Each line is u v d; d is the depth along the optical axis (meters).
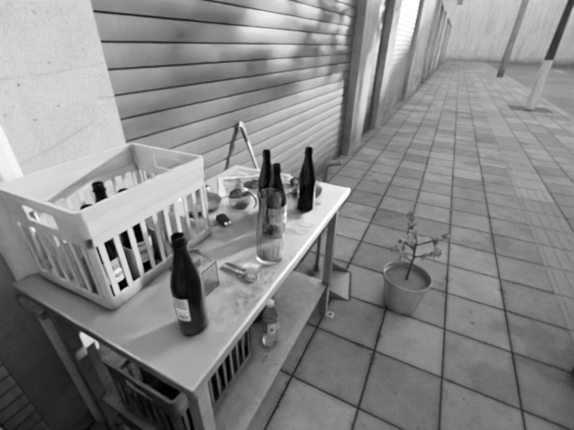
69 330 0.875
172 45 1.273
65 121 0.884
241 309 0.708
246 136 1.840
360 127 4.247
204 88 1.497
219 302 0.726
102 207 0.605
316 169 3.311
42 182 0.747
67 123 0.890
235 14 1.567
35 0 0.758
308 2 2.241
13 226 0.734
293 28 2.137
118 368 0.857
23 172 0.822
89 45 0.893
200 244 0.932
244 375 1.118
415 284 1.610
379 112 5.259
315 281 1.566
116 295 0.690
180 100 1.379
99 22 0.996
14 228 0.737
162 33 1.214
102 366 1.075
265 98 2.025
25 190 0.718
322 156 3.383
